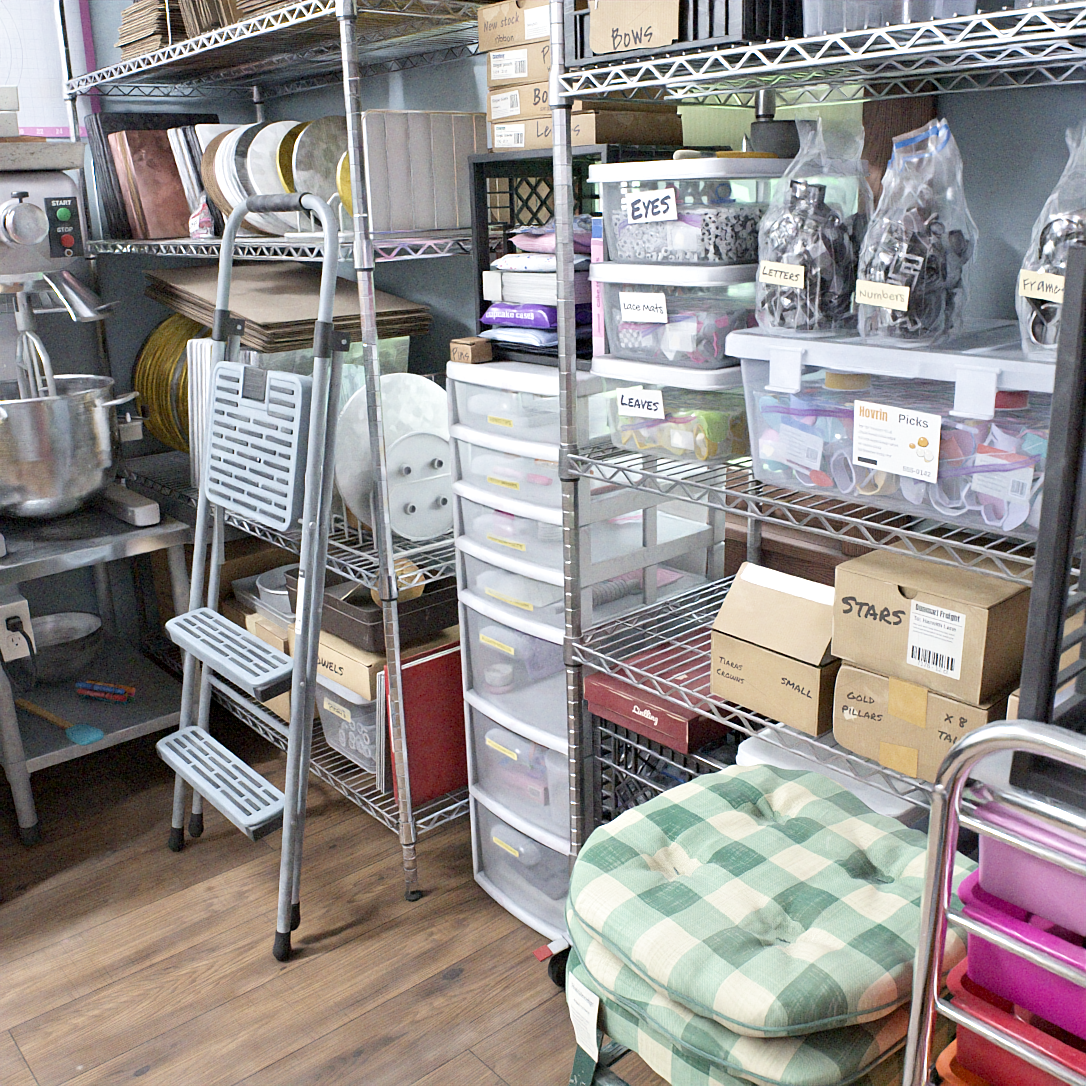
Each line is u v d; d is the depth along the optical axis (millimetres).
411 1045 1712
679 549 1833
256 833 1858
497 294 1798
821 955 865
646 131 1652
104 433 2270
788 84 1407
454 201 1856
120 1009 1802
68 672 2582
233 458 1980
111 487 2510
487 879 2093
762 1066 853
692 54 1238
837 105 1691
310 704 1877
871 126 1585
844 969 849
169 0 2143
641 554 1773
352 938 1972
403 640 2076
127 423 2404
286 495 1831
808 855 1009
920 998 736
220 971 1891
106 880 2160
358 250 1714
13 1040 1732
